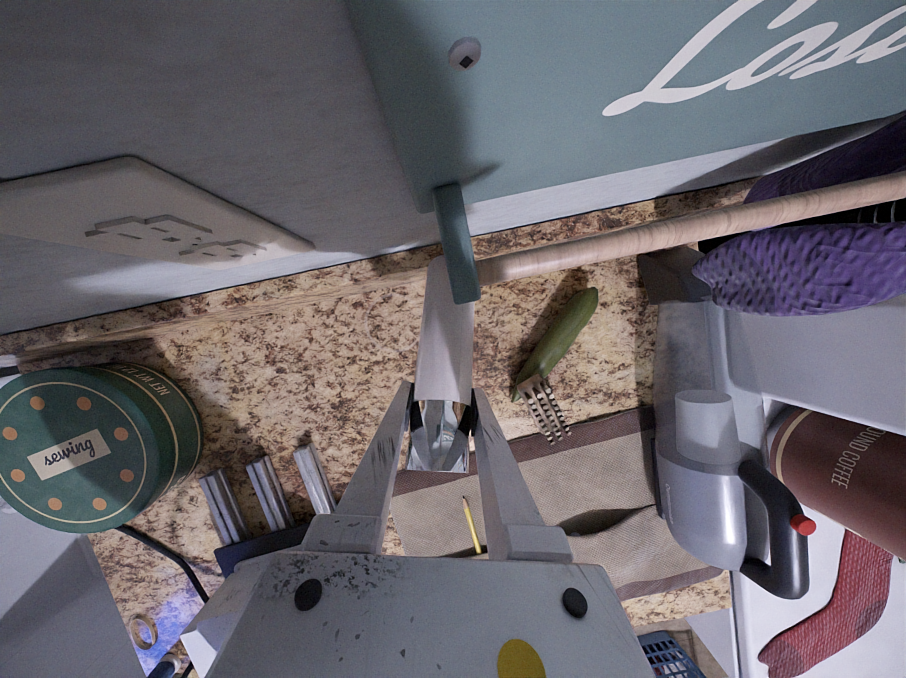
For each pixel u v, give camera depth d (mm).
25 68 57
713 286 237
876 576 437
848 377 272
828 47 79
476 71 63
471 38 55
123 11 51
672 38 65
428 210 141
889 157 159
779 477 391
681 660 1383
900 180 125
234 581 356
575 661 65
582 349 387
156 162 90
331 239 198
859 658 462
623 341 387
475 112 76
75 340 274
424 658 63
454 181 115
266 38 61
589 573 84
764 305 206
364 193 140
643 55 69
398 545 418
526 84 70
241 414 388
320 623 66
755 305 212
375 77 60
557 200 216
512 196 188
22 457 321
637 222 272
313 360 381
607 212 269
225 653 59
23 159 79
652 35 63
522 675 62
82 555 798
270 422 390
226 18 56
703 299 300
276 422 390
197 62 63
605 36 61
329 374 384
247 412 388
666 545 425
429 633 67
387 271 271
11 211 91
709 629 542
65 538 774
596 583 81
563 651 67
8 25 50
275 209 138
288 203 134
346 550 89
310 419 391
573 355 388
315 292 284
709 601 442
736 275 213
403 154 89
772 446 394
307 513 408
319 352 380
